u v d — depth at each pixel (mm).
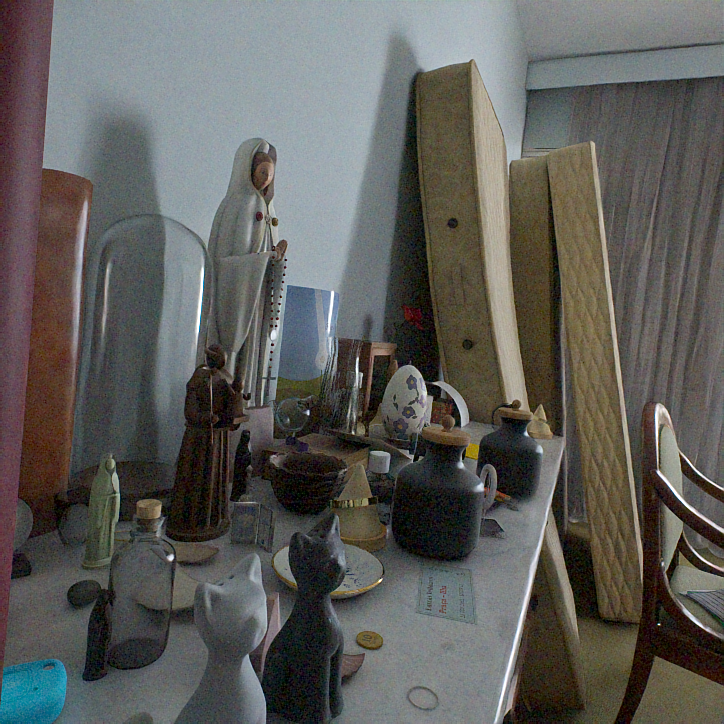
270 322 768
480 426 1407
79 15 593
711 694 1700
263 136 928
